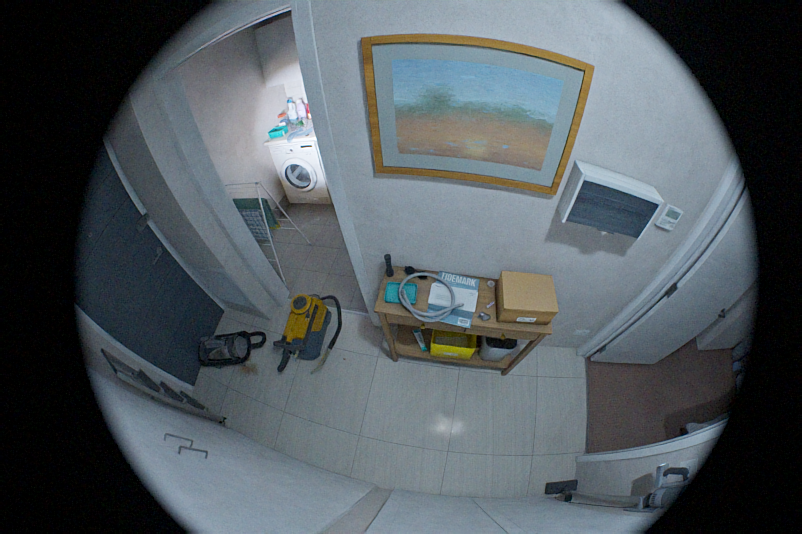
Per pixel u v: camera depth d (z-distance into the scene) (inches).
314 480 40.39
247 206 76.25
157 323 51.24
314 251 99.95
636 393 62.01
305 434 61.29
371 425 63.81
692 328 44.92
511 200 37.03
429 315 47.39
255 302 73.18
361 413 65.71
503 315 44.70
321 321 75.32
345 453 58.82
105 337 30.20
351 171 37.73
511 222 40.43
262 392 67.67
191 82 42.95
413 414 65.65
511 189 35.47
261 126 84.99
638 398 60.82
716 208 21.34
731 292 29.74
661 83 15.03
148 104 21.99
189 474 15.57
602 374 67.98
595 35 14.73
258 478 27.90
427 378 71.59
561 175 30.63
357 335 79.59
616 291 48.30
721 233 23.14
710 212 23.10
